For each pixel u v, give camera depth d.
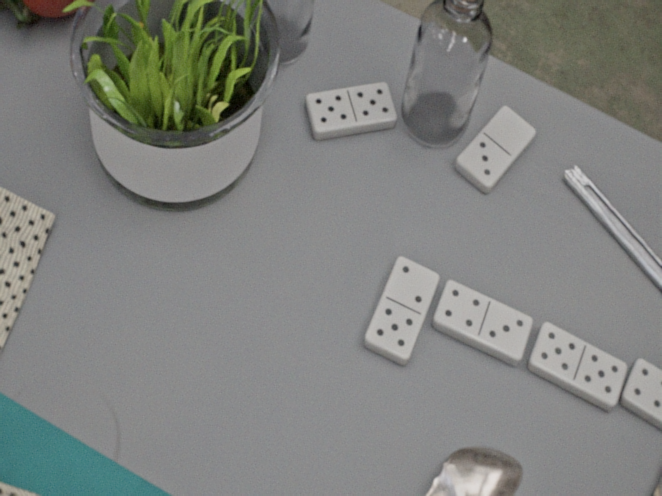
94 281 0.561
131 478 0.514
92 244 0.571
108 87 0.527
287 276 0.575
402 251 0.590
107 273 0.564
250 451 0.528
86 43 0.550
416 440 0.540
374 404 0.547
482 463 0.527
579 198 0.619
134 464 0.519
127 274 0.565
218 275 0.571
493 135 0.623
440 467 0.535
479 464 0.527
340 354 0.558
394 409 0.547
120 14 0.545
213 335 0.555
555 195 0.618
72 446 0.518
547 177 0.623
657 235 0.613
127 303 0.558
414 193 0.608
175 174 0.558
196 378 0.543
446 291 0.572
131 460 0.519
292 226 0.590
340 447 0.534
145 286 0.563
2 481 0.506
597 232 0.610
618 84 1.652
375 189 0.606
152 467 0.519
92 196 0.585
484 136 0.621
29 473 0.509
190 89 0.545
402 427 0.543
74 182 0.587
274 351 0.554
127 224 0.579
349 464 0.531
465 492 0.519
